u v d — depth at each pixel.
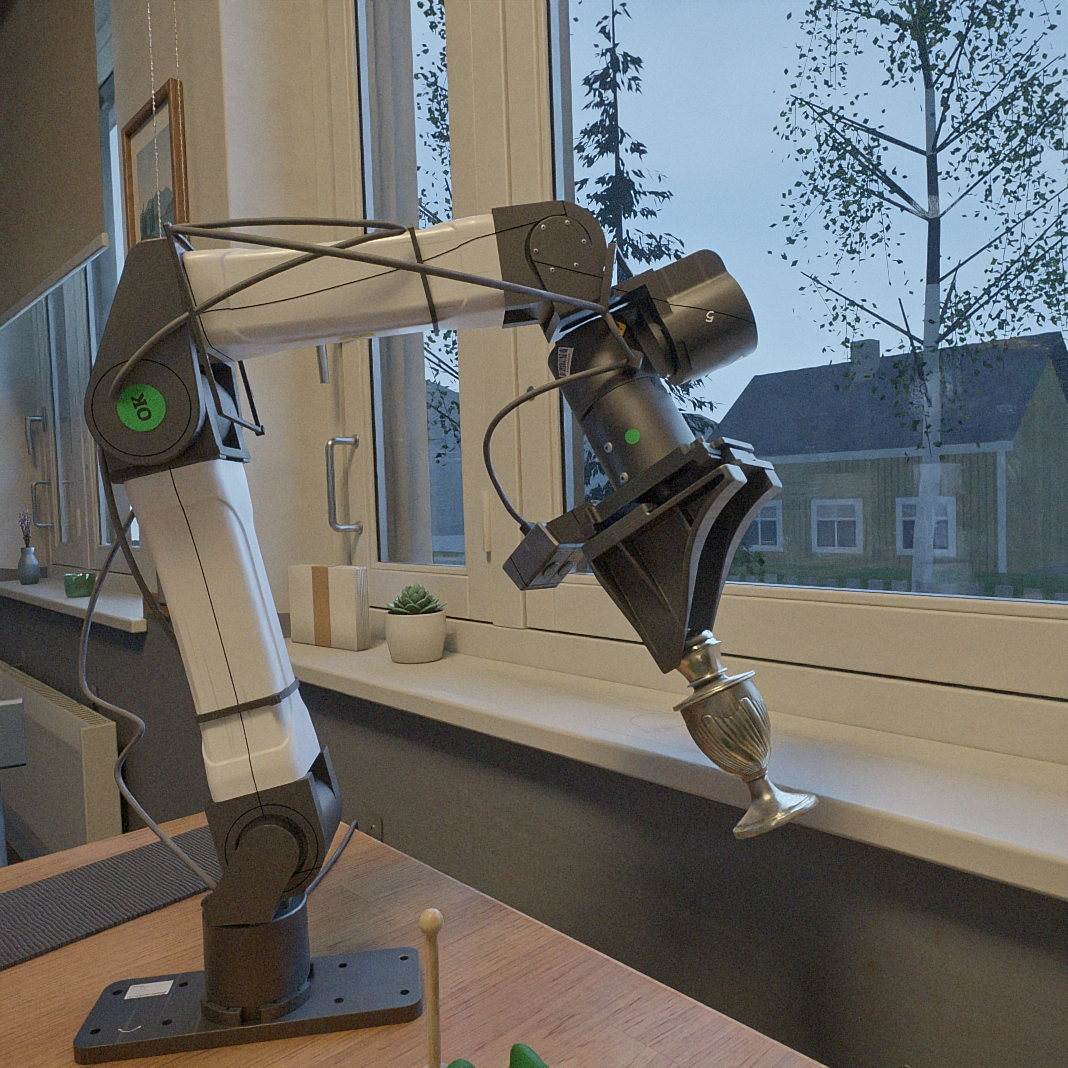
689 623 0.520
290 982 0.516
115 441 0.472
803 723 0.779
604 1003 0.528
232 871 0.490
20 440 2.782
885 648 0.746
